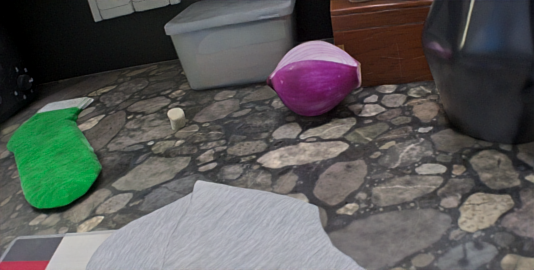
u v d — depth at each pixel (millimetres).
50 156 379
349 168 290
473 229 213
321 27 561
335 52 354
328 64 325
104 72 655
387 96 376
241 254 231
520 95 233
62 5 606
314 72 323
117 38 622
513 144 269
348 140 323
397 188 259
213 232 246
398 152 294
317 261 217
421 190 252
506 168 251
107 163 370
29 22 632
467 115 275
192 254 237
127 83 572
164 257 238
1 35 537
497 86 241
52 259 260
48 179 338
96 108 508
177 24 433
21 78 563
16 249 276
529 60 218
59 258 260
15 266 259
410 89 380
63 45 645
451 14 251
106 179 344
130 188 324
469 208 228
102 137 424
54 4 608
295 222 240
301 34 572
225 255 232
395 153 294
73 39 636
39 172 354
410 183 261
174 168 338
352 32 376
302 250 227
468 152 276
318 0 542
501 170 250
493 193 234
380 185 266
